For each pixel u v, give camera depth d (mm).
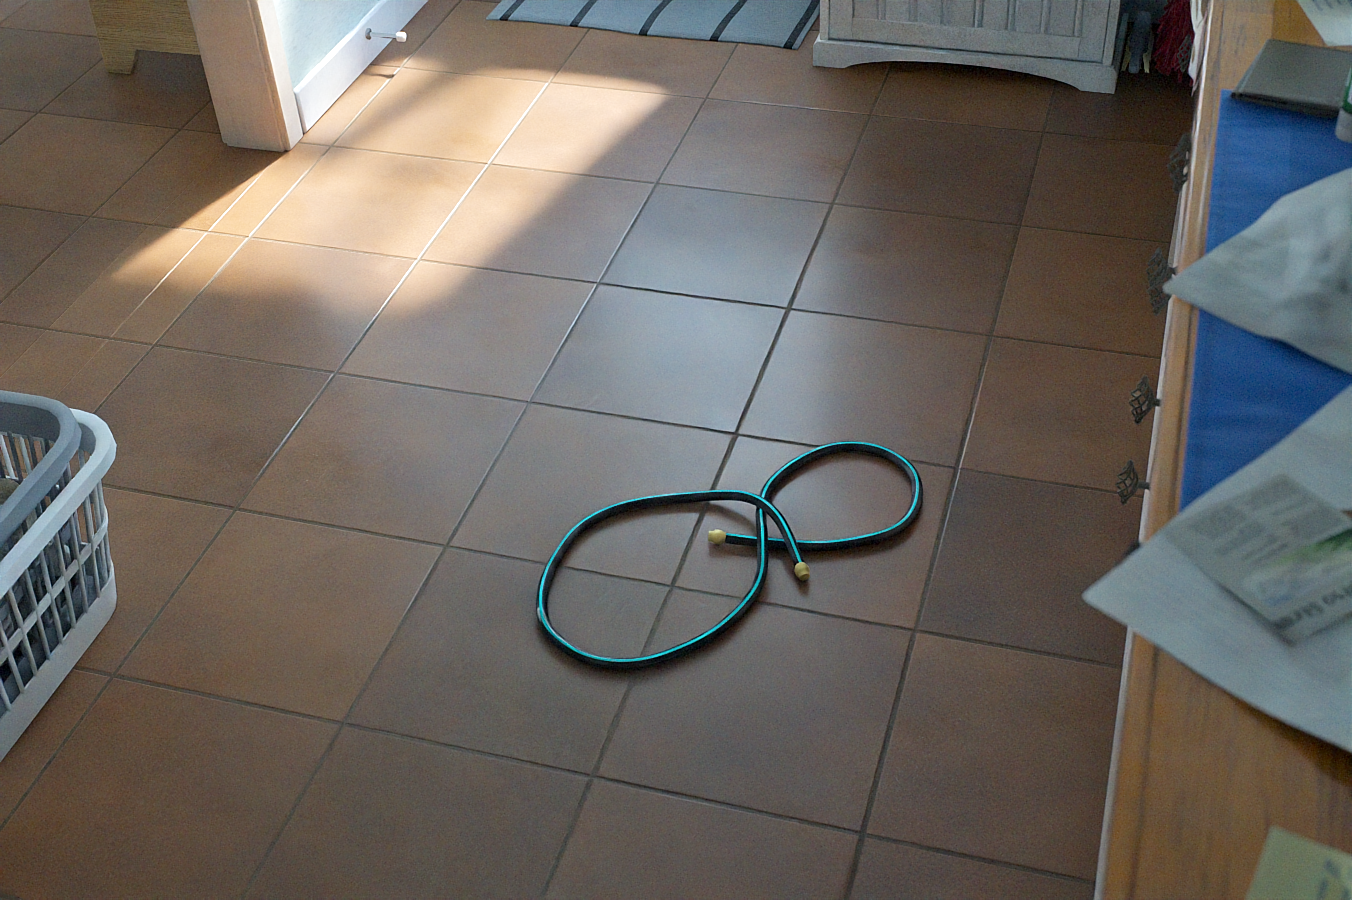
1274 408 999
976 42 3220
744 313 2694
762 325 2666
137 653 2170
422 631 2176
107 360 2679
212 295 2810
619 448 2445
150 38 3391
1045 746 1978
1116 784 804
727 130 3159
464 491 2387
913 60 3274
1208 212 1170
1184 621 868
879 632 2134
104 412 2573
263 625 2198
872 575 2215
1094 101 3176
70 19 3686
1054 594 2171
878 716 2026
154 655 2166
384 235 2930
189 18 3333
